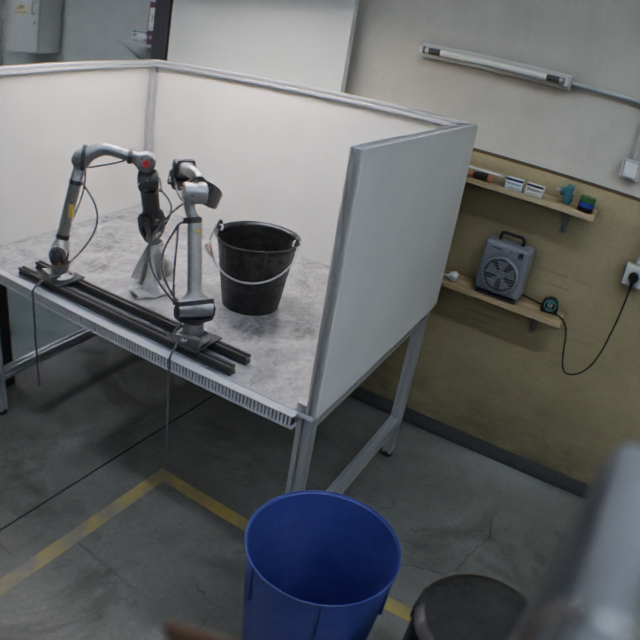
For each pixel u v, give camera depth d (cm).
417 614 137.8
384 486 267.5
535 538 247.4
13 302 362.4
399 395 272.7
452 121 225.6
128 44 440.5
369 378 318.8
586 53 218.2
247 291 216.3
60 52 524.3
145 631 183.2
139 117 291.7
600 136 225.8
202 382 185.6
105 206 293.0
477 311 276.9
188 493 245.4
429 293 239.5
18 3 498.2
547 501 270.4
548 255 252.0
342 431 299.8
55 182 259.7
